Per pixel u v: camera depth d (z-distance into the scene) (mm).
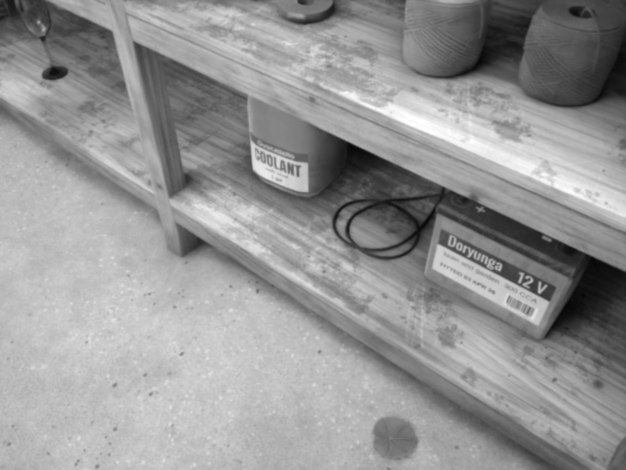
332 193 1063
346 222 1011
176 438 907
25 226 1231
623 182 532
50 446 899
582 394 783
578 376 802
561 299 771
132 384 973
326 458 885
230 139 1176
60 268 1149
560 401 776
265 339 1033
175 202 1049
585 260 742
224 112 1242
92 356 1010
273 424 923
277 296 1100
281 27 741
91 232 1218
